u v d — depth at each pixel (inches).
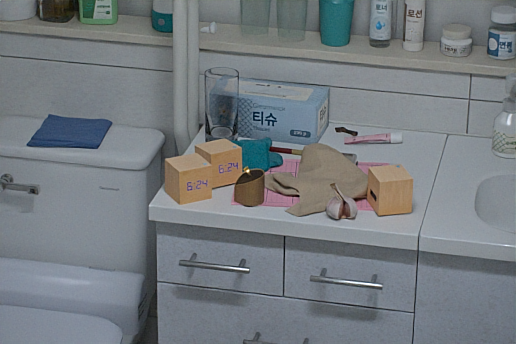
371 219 111.57
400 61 124.49
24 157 127.99
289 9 130.01
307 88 125.84
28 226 131.04
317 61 126.61
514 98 120.84
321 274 111.96
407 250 110.83
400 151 123.03
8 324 125.42
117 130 131.22
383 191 111.13
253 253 113.78
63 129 130.05
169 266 115.84
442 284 111.26
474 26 126.95
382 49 126.23
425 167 120.21
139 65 130.39
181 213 112.93
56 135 128.73
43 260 132.12
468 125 125.83
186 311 117.05
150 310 139.71
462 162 121.19
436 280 111.25
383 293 112.64
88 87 132.29
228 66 128.58
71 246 130.89
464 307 111.59
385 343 114.24
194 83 127.61
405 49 125.93
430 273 111.14
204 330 117.35
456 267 110.48
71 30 130.02
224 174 115.95
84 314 127.54
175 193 113.63
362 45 127.07
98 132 129.44
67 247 131.02
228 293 115.60
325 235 110.96
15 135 129.94
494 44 123.64
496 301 110.82
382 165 120.18
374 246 111.30
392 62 124.67
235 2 130.87
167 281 116.39
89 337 123.85
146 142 128.96
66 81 132.55
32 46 131.97
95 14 130.57
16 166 128.84
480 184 118.08
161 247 115.35
